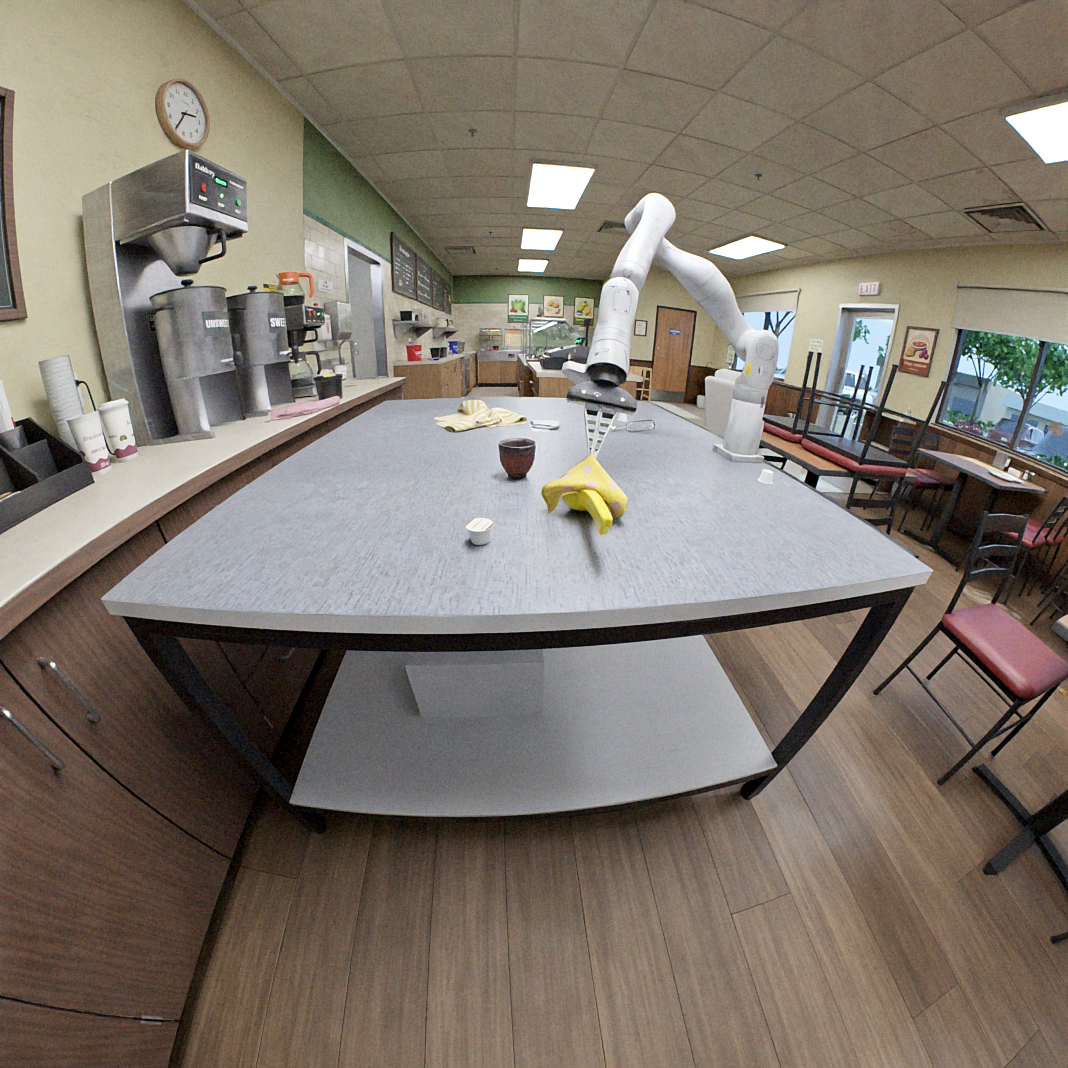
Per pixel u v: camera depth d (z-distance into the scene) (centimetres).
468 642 40.4
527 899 64.8
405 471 75.1
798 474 285.5
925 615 151.3
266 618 35.2
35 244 39.4
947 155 106.6
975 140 82.9
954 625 82.1
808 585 42.4
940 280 232.1
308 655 109.5
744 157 198.7
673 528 55.8
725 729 85.3
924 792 73.4
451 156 235.2
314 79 114.1
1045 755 65.9
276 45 81.4
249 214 129.7
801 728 68.5
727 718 88.3
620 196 318.1
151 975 22.0
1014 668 60.7
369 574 42.4
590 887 67.5
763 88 118.6
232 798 60.9
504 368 854.4
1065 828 41.5
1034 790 57.6
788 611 44.5
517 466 69.8
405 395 425.4
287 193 154.9
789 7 61.8
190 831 45.7
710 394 296.1
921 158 121.7
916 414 295.2
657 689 98.5
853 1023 28.7
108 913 21.9
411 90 142.4
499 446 69.7
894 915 46.6
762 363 79.6
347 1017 36.1
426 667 78.4
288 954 44.5
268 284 160.1
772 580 43.5
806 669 128.4
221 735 48.0
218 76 73.7
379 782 70.4
